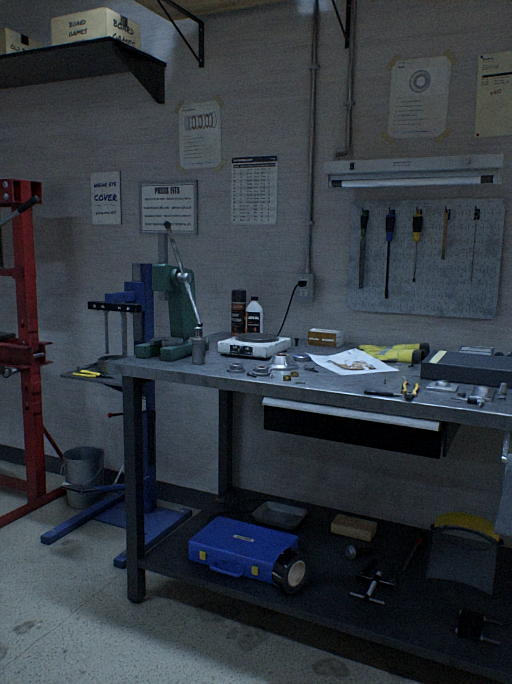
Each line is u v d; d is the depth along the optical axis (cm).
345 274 237.4
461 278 216.2
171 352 197.7
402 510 241.8
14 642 191.6
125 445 203.1
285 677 178.1
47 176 298.8
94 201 287.0
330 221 236.8
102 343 299.4
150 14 258.8
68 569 234.1
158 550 215.2
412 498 239.1
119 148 276.7
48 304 311.8
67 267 302.1
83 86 280.5
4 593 217.7
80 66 260.3
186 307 212.3
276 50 236.0
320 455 254.5
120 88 271.5
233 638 195.1
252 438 268.4
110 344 297.1
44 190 301.1
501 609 183.6
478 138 208.4
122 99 271.9
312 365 196.3
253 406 265.7
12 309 324.3
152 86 253.2
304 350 222.7
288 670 181.0
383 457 242.0
